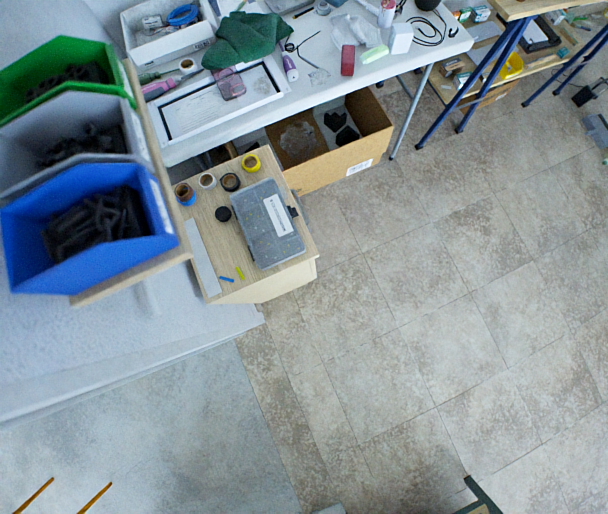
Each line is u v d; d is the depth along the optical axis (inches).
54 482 47.28
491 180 55.51
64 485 47.13
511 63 45.55
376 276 52.70
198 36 28.05
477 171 56.06
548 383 46.90
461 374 48.26
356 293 52.23
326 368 49.75
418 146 56.86
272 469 46.60
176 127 27.92
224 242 26.78
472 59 45.92
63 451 48.53
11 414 8.37
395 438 46.67
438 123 49.27
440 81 45.70
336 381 49.20
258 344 51.21
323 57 28.92
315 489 45.56
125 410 49.78
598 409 45.18
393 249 53.59
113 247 9.59
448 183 55.81
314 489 45.57
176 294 23.15
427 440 46.29
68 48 12.21
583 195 53.85
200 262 26.40
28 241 10.45
